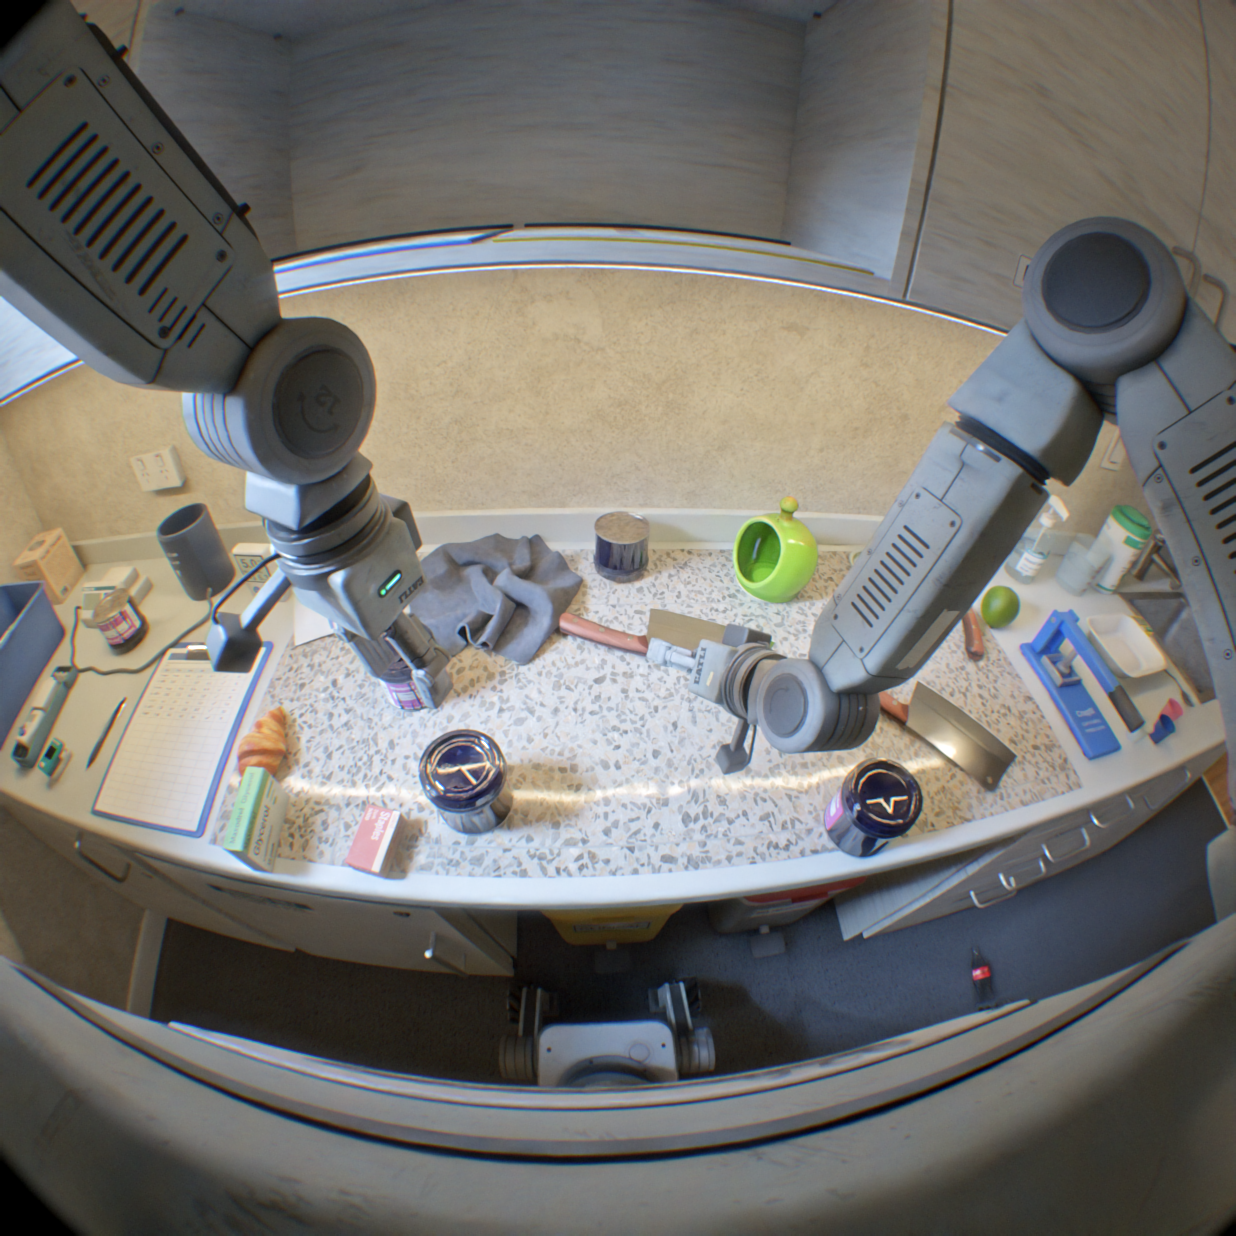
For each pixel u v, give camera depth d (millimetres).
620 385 710
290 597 720
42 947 420
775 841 504
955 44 192
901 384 731
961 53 197
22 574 556
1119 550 828
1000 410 235
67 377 484
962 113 238
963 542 262
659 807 529
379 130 404
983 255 325
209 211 98
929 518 283
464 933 670
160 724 506
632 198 517
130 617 579
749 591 789
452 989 1004
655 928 1029
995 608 748
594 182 498
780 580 738
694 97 427
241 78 236
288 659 627
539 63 380
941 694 667
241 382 143
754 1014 1014
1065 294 181
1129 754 581
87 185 50
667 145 471
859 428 784
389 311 589
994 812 525
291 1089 61
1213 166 181
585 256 326
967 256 327
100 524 701
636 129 454
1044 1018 73
